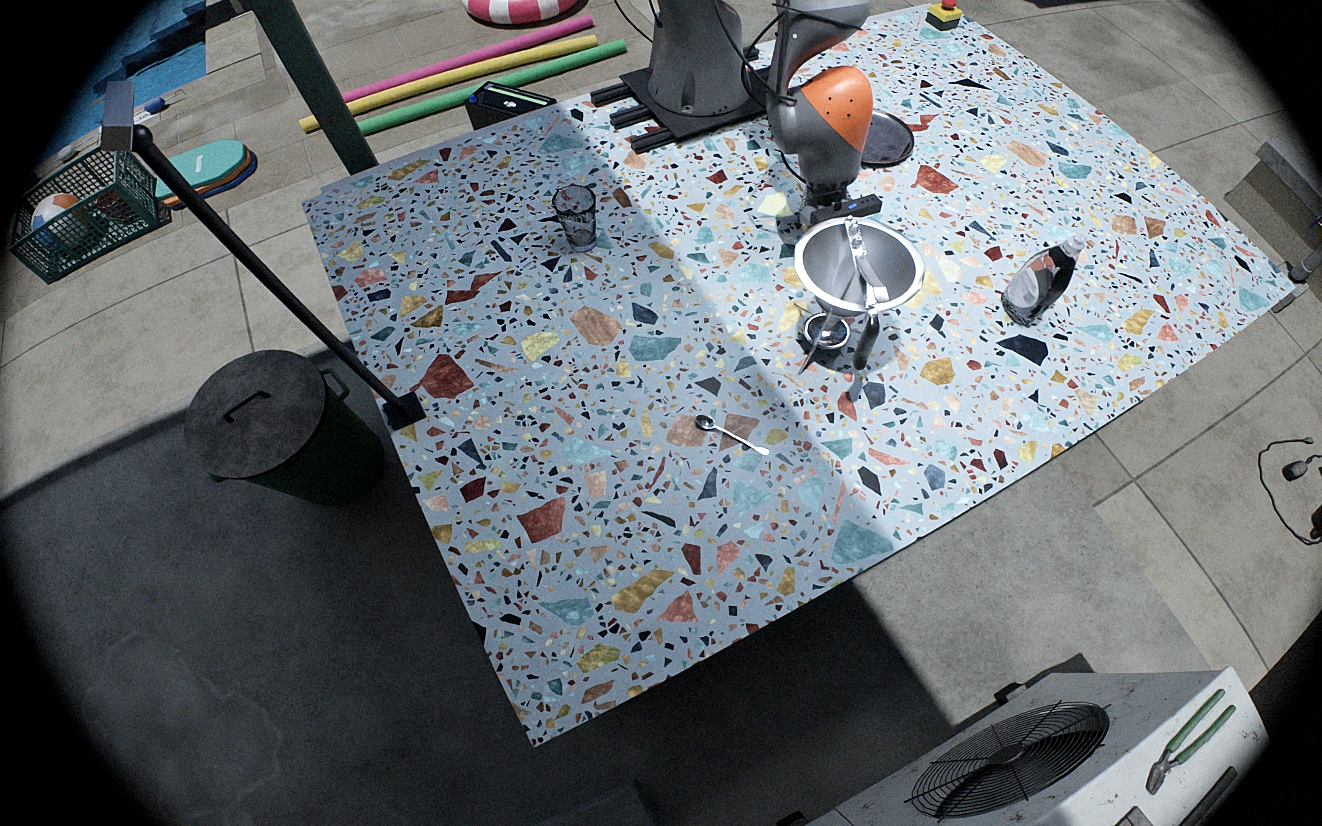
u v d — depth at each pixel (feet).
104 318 6.875
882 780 4.576
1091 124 4.626
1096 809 2.760
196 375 6.493
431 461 3.272
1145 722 3.143
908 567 5.595
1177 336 3.676
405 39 9.401
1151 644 5.226
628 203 4.122
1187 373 6.563
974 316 3.718
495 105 7.659
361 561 5.589
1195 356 3.609
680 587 2.981
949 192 4.203
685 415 3.403
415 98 8.640
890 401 3.448
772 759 4.867
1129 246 4.016
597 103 4.552
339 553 5.619
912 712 5.023
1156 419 6.292
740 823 4.640
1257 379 6.540
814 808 4.688
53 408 6.296
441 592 5.473
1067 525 5.765
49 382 6.458
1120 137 4.567
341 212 4.103
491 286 3.802
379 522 5.762
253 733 4.861
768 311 3.724
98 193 6.634
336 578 5.512
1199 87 9.295
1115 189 4.276
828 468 3.264
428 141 8.182
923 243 3.981
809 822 4.639
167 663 5.093
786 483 3.225
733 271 3.862
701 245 3.957
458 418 3.389
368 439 5.679
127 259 7.310
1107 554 5.628
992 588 5.499
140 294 7.034
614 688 2.771
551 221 4.047
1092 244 4.013
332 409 4.916
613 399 3.447
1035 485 5.955
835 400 3.450
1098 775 2.858
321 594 5.441
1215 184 8.077
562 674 2.796
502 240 3.972
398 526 5.747
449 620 5.362
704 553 3.057
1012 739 4.362
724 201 4.134
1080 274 3.888
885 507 3.168
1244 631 5.233
